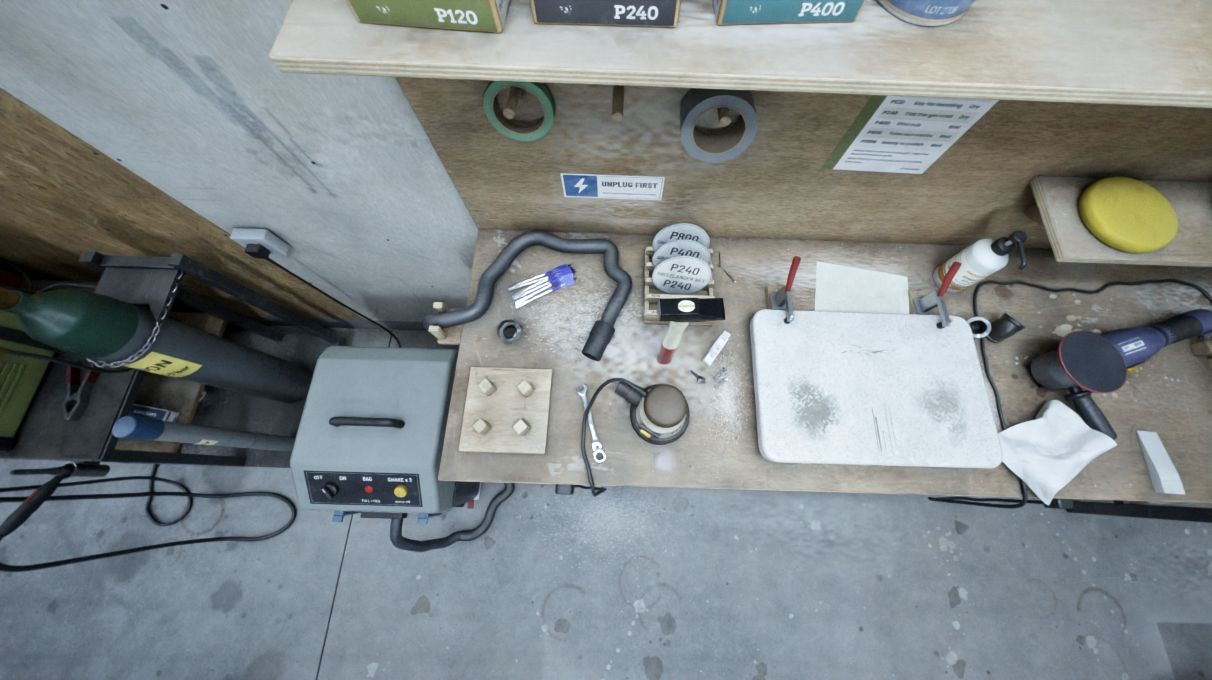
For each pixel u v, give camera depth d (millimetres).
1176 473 873
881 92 414
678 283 954
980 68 409
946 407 866
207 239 1171
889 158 782
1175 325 921
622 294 960
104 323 973
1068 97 414
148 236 1165
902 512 1672
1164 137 719
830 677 1491
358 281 1400
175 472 1667
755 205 926
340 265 1295
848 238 1039
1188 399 941
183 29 610
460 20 399
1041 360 914
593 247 1004
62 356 1205
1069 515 1680
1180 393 946
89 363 1200
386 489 1172
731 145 681
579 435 890
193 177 921
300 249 1208
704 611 1549
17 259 1319
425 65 400
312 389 1213
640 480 864
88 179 939
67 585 1536
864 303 1001
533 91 641
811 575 1593
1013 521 1669
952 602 1574
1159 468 877
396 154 837
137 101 733
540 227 1030
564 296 993
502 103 691
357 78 678
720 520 1649
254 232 1097
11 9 589
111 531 1595
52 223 1115
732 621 1540
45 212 1067
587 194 905
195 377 1225
